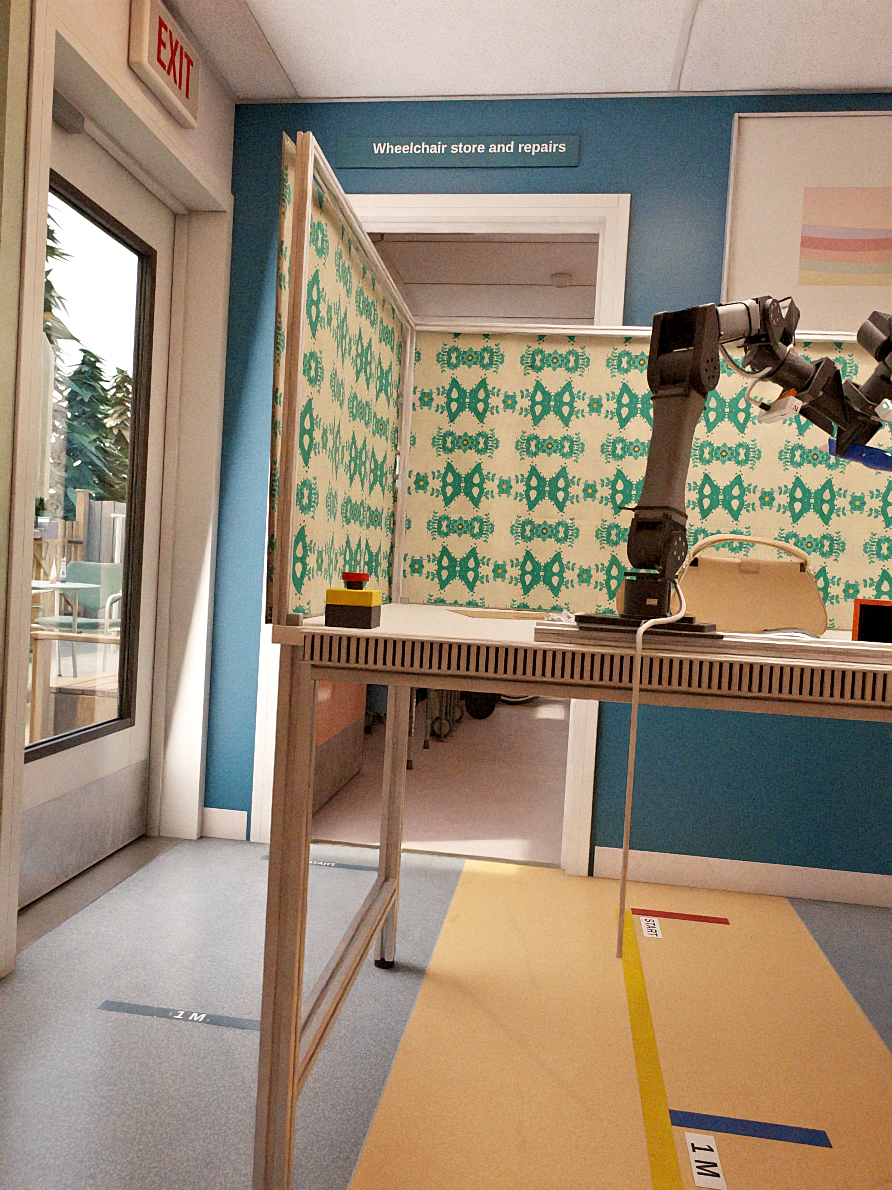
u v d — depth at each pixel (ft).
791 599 5.452
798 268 8.924
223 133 9.580
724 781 9.258
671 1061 5.916
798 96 9.006
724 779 9.258
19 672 6.505
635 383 6.885
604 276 9.279
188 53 8.296
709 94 9.101
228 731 10.014
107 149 8.257
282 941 4.164
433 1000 6.562
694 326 4.262
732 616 5.523
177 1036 5.875
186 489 9.848
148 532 9.587
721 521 6.887
